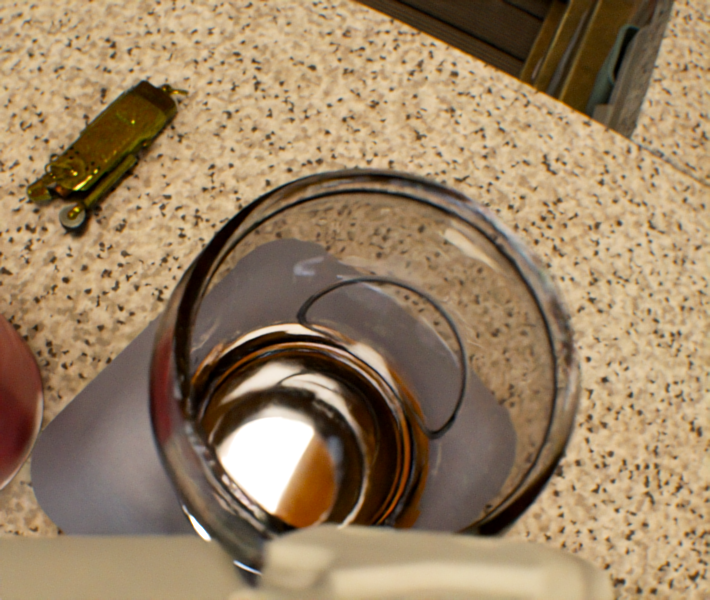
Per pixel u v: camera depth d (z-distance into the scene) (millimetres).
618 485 244
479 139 269
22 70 258
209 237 250
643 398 252
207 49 267
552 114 275
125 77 261
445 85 273
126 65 262
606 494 243
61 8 266
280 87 266
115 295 242
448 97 272
